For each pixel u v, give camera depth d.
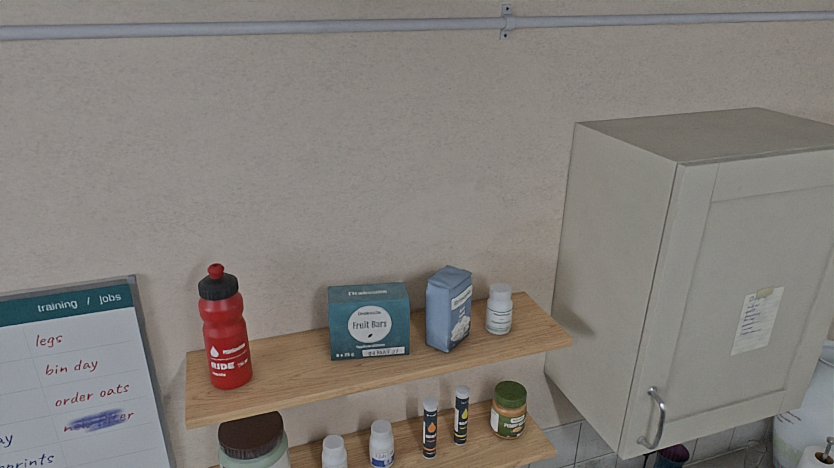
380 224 1.135
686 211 0.961
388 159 1.085
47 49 0.840
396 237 1.158
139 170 0.947
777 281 1.129
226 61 0.926
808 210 1.075
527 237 1.268
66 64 0.855
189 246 1.025
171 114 0.930
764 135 1.098
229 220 1.031
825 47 1.335
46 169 0.902
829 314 1.219
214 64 0.922
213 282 0.931
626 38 1.152
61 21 0.832
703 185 0.950
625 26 1.140
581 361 1.279
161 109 0.922
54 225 0.938
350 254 1.139
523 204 1.229
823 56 1.344
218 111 0.952
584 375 1.275
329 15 0.950
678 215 0.959
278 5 0.918
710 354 1.151
